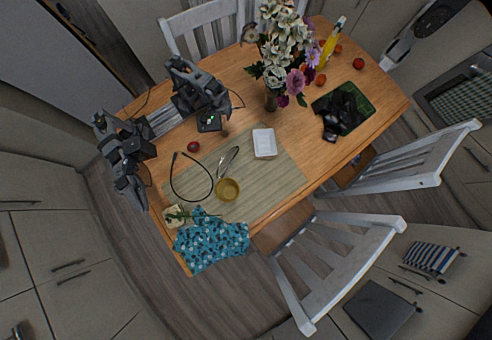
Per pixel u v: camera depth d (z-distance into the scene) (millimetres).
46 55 697
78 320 622
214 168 634
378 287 738
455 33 822
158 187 625
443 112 1042
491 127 914
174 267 1261
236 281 1244
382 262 936
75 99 982
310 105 688
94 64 937
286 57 318
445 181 1380
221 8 566
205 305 1206
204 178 628
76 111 1047
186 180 626
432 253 632
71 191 1094
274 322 1177
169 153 649
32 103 786
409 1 885
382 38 1164
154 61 1032
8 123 686
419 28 642
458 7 566
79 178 1329
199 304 1207
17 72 660
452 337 422
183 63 403
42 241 690
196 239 577
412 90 1232
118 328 765
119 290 976
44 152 943
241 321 1181
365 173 917
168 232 595
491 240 543
